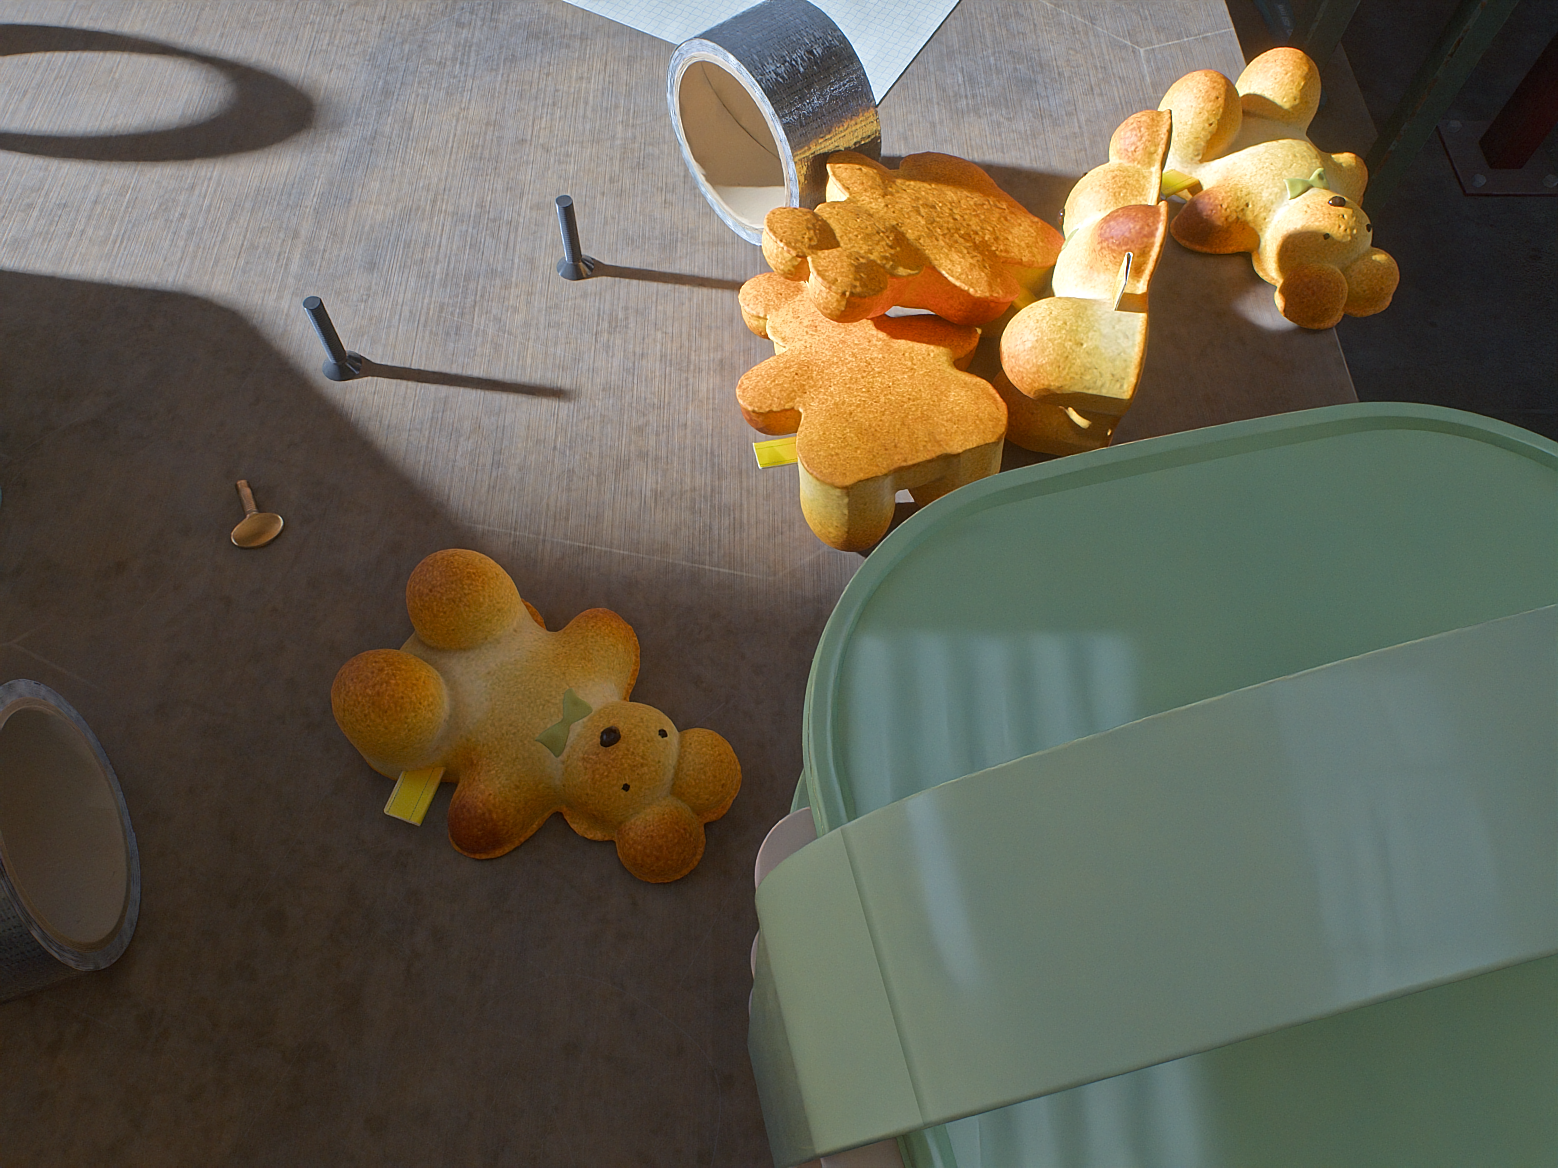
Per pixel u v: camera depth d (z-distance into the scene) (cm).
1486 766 11.3
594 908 38.0
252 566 44.3
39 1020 36.1
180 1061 35.6
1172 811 11.6
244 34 60.1
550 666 38.6
